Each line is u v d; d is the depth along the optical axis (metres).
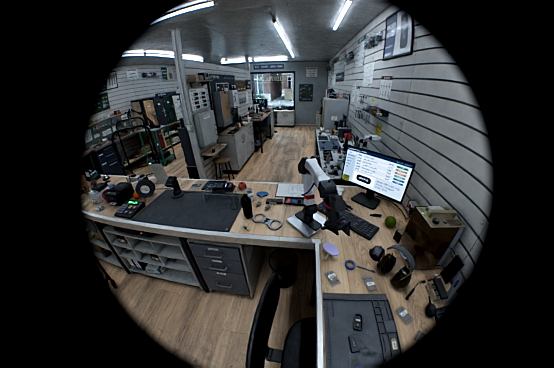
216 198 1.462
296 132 6.641
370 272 0.873
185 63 2.255
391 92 1.557
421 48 1.036
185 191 1.558
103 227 1.422
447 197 0.873
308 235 1.087
